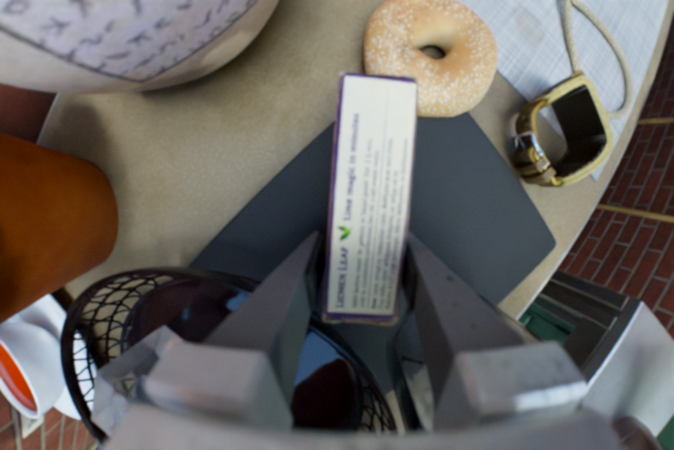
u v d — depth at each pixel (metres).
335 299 0.082
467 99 0.121
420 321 0.070
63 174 0.105
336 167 0.075
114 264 0.156
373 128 0.074
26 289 0.080
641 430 0.155
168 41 0.060
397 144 0.075
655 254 0.623
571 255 1.003
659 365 0.171
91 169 0.134
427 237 0.153
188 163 0.147
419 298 0.071
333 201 0.077
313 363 0.161
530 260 0.157
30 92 0.119
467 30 0.116
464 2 0.134
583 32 0.135
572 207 0.156
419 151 0.145
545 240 0.155
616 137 0.148
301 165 0.145
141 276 0.123
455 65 0.116
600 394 0.170
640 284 0.632
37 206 0.083
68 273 0.112
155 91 0.140
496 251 0.155
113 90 0.073
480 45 0.113
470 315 0.051
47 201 0.090
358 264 0.080
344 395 0.166
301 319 0.070
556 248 0.161
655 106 0.848
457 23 0.117
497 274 0.158
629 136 0.150
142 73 0.069
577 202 0.156
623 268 0.727
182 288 0.152
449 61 0.118
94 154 0.144
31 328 0.133
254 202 0.148
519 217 0.152
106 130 0.142
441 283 0.064
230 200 0.151
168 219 0.152
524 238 0.155
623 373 0.168
